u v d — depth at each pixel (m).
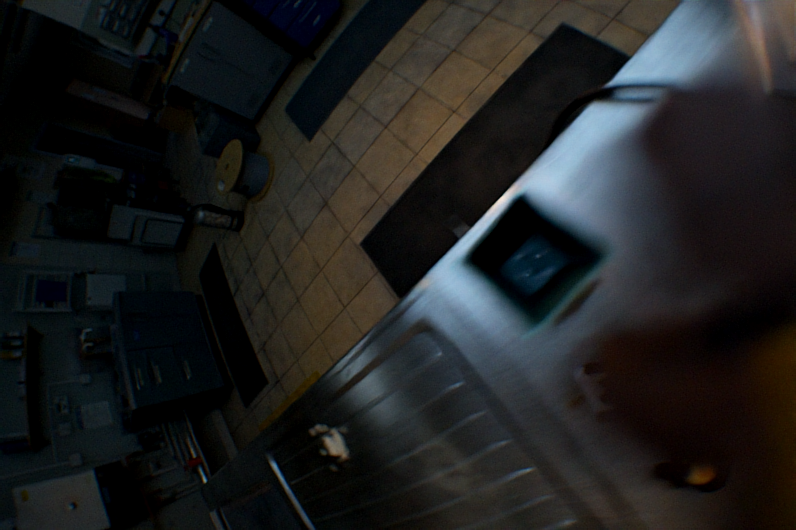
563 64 1.034
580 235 0.182
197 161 2.985
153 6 1.265
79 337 1.542
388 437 0.345
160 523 1.177
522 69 1.129
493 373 0.282
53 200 2.027
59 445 1.007
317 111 1.809
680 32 0.197
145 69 3.081
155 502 1.245
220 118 1.805
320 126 1.772
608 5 0.925
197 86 1.631
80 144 2.941
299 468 0.430
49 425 1.028
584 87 0.989
